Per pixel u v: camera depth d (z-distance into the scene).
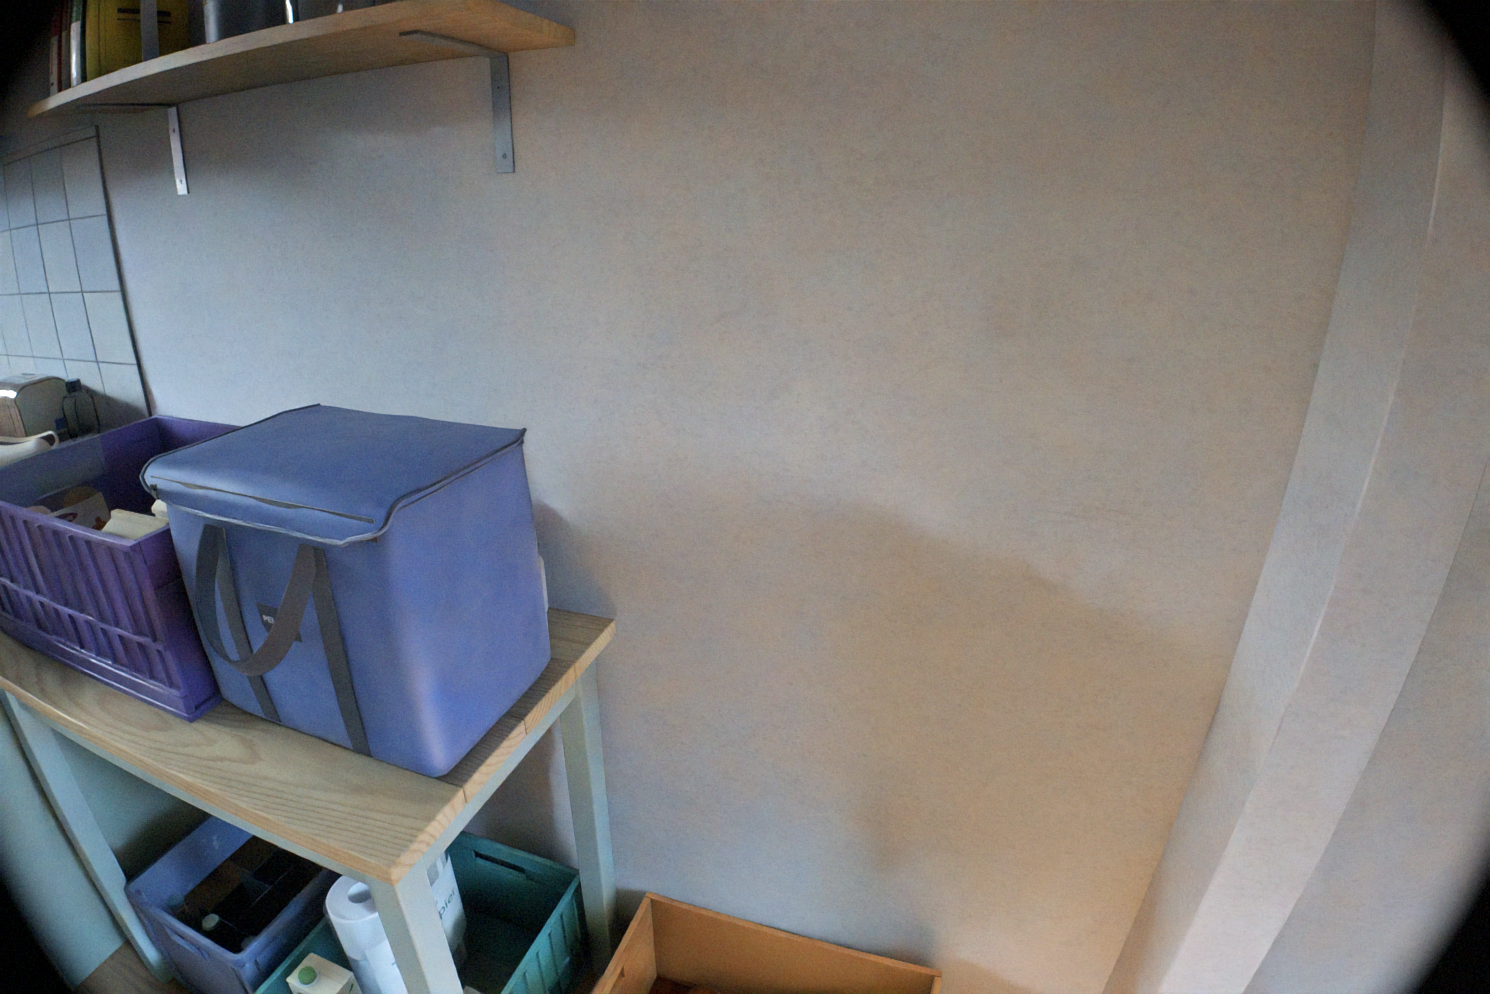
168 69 0.712
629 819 1.173
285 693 0.724
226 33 0.714
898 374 0.785
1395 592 0.564
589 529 0.987
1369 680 0.595
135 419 1.217
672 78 0.746
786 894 1.126
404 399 1.007
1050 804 0.918
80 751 1.117
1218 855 0.715
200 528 0.679
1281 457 0.692
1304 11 0.553
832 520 0.870
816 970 1.097
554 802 1.217
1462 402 0.499
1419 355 0.500
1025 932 1.009
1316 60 0.564
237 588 0.684
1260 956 0.732
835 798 1.023
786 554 0.906
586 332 0.882
